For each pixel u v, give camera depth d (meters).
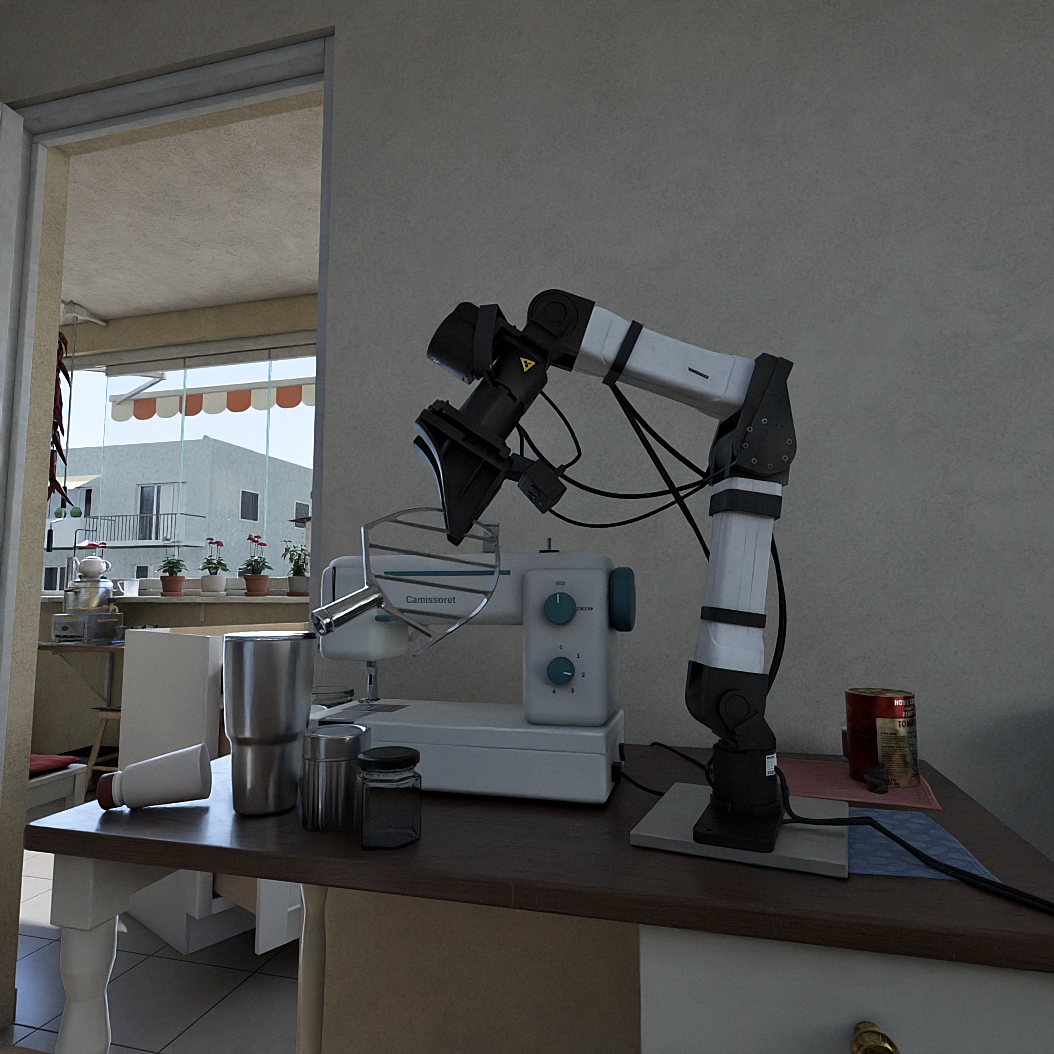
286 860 0.637
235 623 3.635
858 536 1.059
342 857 0.631
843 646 1.050
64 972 0.723
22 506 1.670
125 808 0.775
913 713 0.864
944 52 1.094
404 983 1.176
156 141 2.453
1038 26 1.062
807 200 1.127
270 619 3.584
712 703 0.679
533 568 0.840
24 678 1.663
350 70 1.381
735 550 0.705
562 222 1.233
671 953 0.565
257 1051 1.510
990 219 1.054
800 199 1.130
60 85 1.583
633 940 1.087
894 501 1.051
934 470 1.041
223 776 0.909
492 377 0.705
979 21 1.085
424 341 1.281
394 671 1.234
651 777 0.899
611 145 1.223
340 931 1.214
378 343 1.306
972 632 1.007
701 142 1.182
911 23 1.111
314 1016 1.134
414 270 1.301
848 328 1.092
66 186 1.810
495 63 1.298
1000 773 0.982
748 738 0.670
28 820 3.047
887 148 1.102
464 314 0.720
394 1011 1.175
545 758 0.780
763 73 1.165
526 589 0.830
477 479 0.673
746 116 1.166
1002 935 0.490
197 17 1.497
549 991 1.113
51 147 1.771
